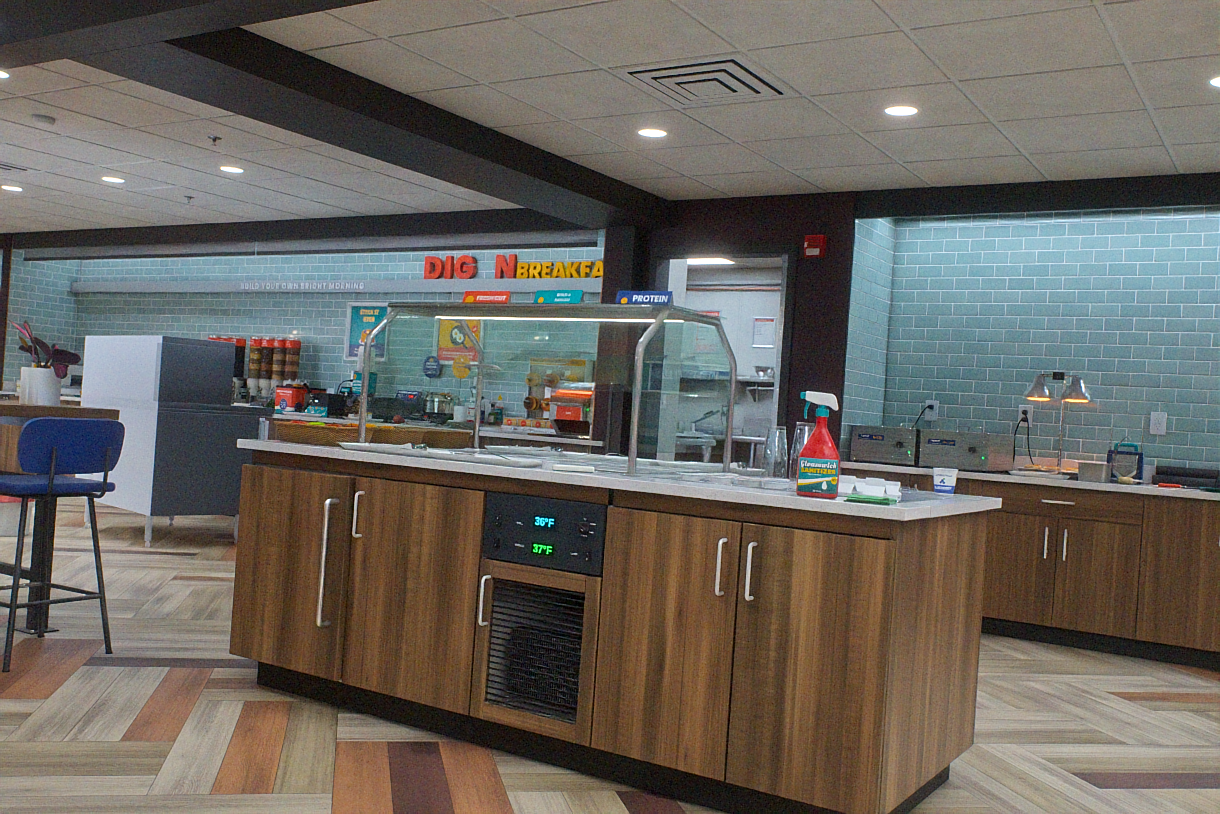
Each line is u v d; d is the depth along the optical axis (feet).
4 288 36.327
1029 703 14.860
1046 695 15.406
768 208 22.520
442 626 11.394
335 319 31.647
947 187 20.292
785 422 22.095
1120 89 14.167
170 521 28.207
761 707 9.504
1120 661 18.263
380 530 11.899
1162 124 15.558
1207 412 19.988
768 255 22.738
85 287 37.521
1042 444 21.440
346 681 12.071
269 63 14.560
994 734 13.166
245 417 24.463
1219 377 19.911
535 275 27.761
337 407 29.779
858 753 9.041
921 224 22.856
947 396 22.433
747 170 20.062
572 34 13.491
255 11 11.957
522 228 25.372
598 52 14.094
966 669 11.032
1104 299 20.963
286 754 10.664
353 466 12.237
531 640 11.169
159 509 23.237
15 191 27.986
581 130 18.045
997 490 19.749
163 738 10.902
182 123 19.475
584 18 12.919
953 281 22.464
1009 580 19.581
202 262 34.816
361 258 31.205
